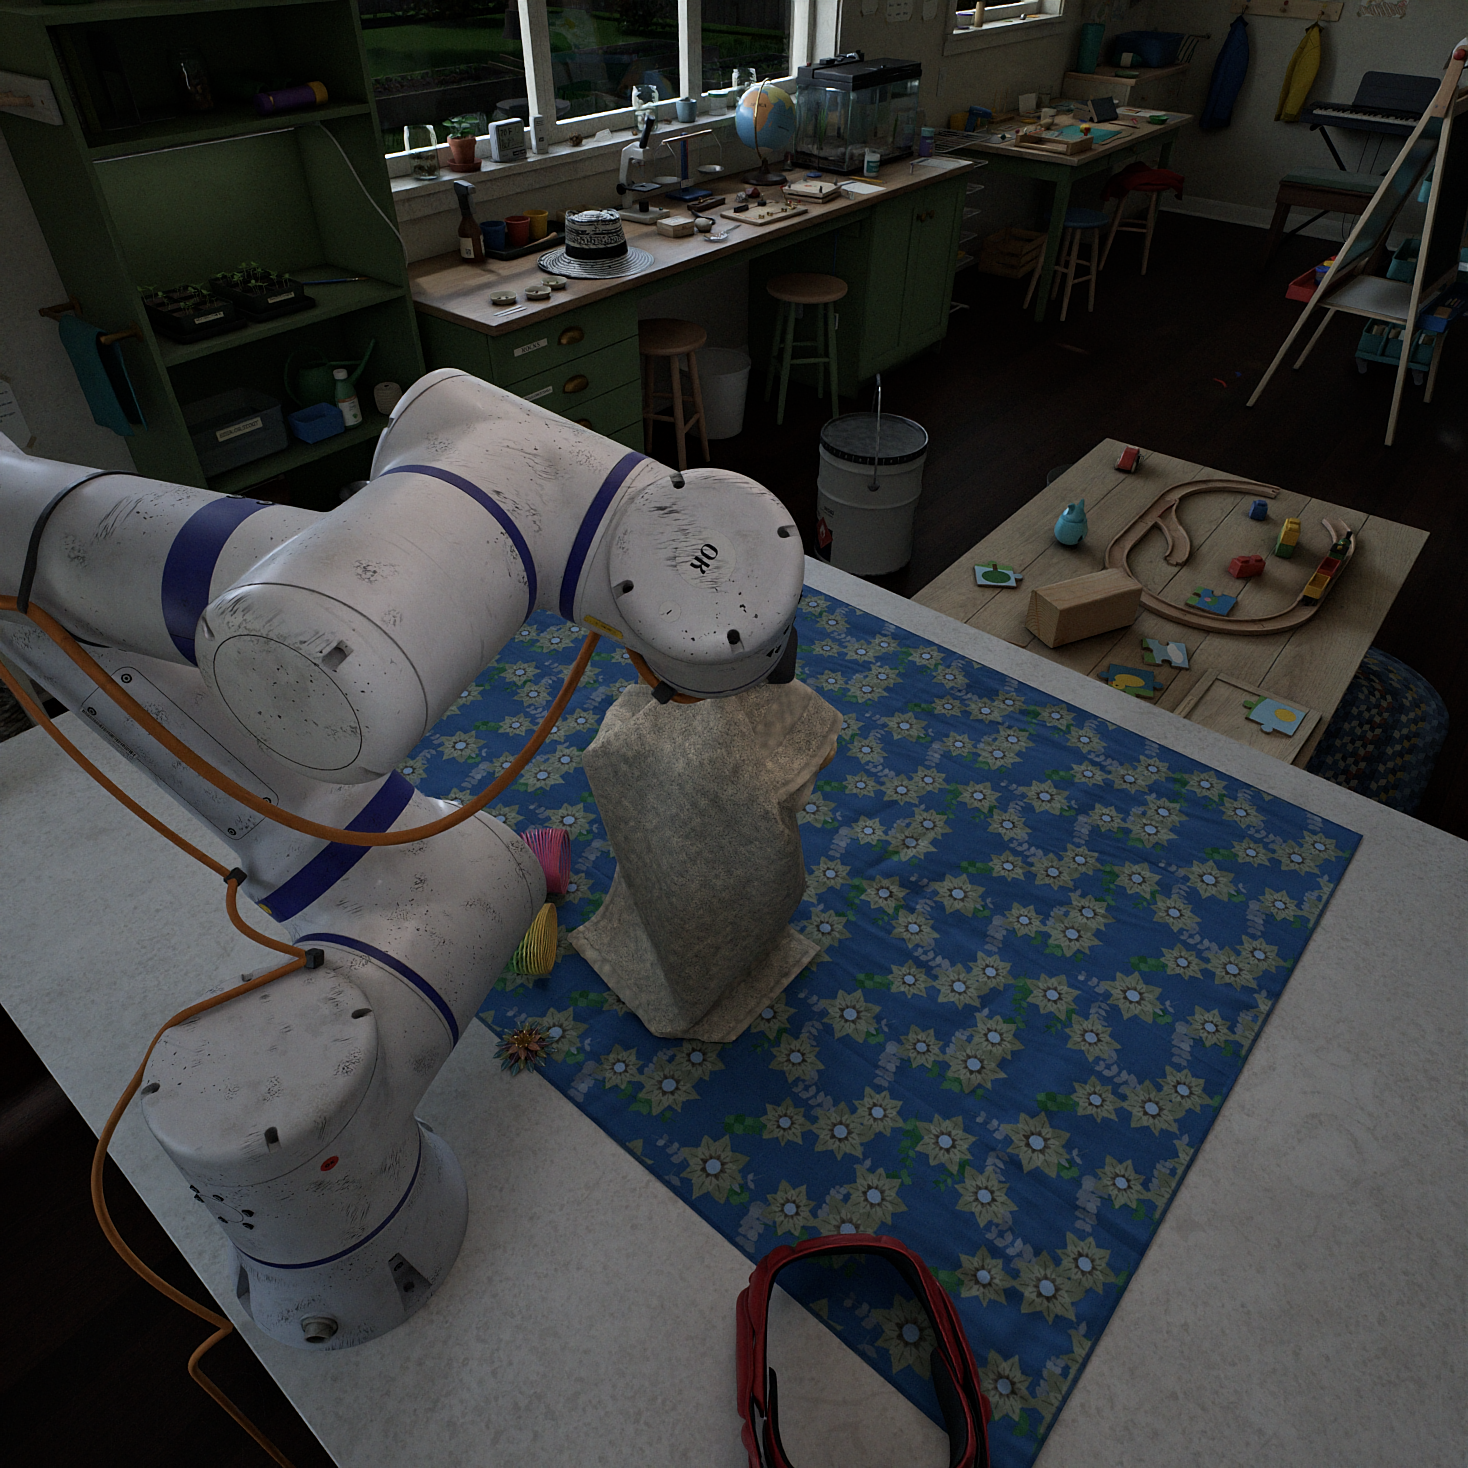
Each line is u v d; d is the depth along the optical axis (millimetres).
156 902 1174
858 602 1671
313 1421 784
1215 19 6101
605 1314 845
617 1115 980
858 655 1556
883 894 1195
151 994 1079
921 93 4736
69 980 1091
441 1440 775
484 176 3076
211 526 452
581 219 2933
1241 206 6511
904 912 1174
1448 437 4074
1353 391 4426
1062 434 4043
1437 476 3805
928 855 1243
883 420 3166
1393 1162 952
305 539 431
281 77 2402
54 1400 1468
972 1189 928
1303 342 4885
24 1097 1830
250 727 440
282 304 2488
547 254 3088
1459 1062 1033
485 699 1465
